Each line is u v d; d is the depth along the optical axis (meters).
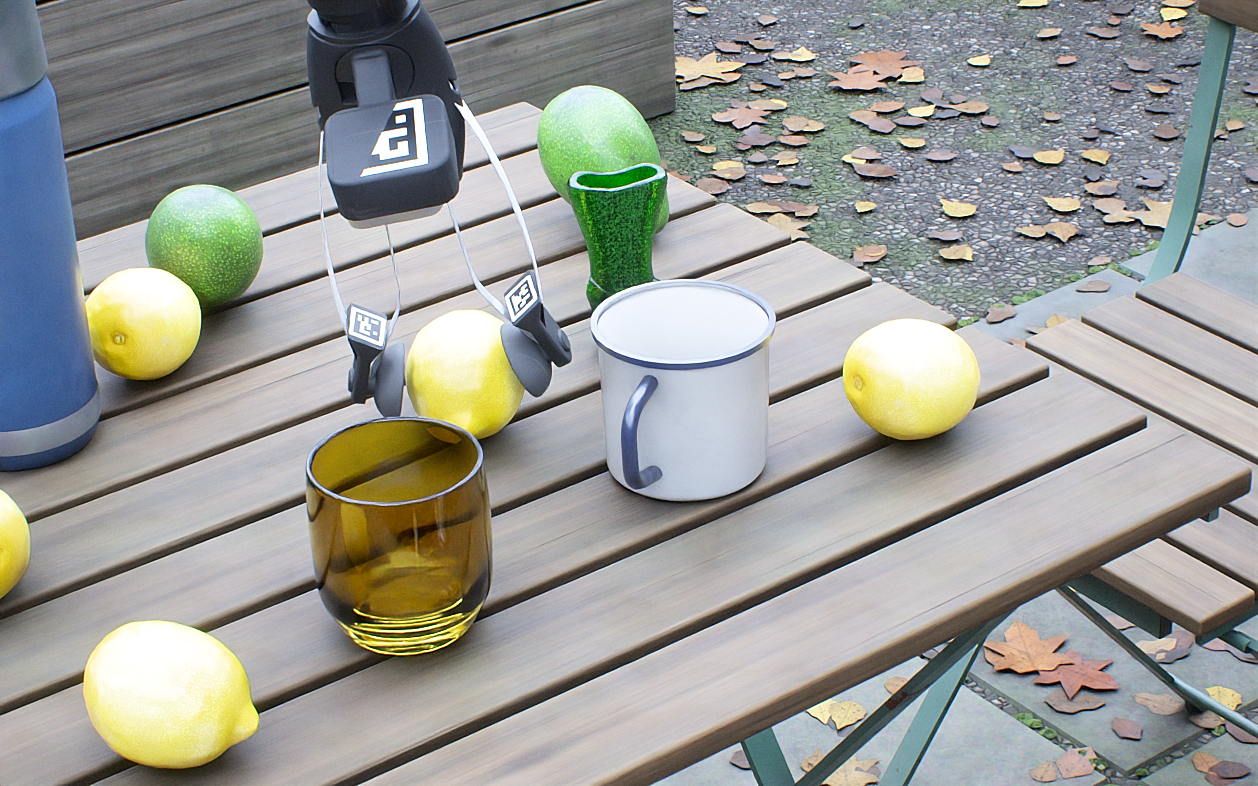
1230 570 1.684
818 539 1.224
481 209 1.562
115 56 3.003
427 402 1.291
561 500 1.264
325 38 1.146
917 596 1.179
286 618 1.182
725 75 3.649
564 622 1.171
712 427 1.234
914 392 1.264
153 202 3.108
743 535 1.230
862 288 1.465
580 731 1.099
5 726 1.116
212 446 1.325
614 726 1.101
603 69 3.447
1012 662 2.380
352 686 1.134
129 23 2.997
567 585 1.198
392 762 1.092
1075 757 2.256
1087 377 1.918
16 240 1.247
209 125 3.115
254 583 1.209
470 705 1.118
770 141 3.441
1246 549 1.700
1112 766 2.249
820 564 1.208
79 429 1.311
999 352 1.380
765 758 1.641
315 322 1.440
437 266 1.496
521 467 1.293
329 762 1.086
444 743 1.106
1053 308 3.001
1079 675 2.357
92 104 3.008
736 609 1.184
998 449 1.291
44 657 1.161
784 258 1.488
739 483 1.258
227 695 1.062
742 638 1.155
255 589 1.204
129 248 1.533
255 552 1.233
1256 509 1.741
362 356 1.267
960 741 2.285
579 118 1.493
